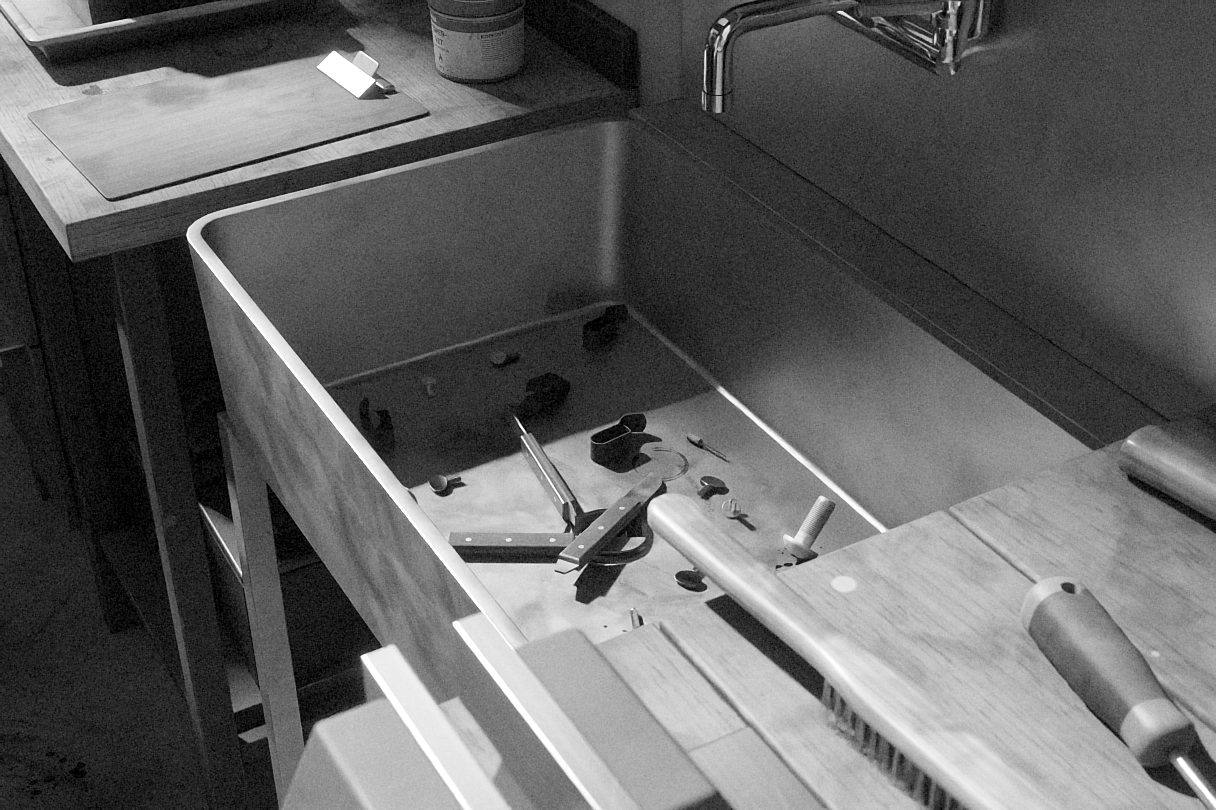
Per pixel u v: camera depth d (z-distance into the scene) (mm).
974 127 1335
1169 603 845
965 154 1353
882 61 1412
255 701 2039
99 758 2199
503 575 1410
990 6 1266
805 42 1499
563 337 1712
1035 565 870
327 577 2016
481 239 1655
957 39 1257
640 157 1666
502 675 557
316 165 1663
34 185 1647
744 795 603
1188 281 1184
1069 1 1207
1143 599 848
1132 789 745
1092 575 863
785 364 1530
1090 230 1254
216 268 1435
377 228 1594
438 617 1170
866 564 872
